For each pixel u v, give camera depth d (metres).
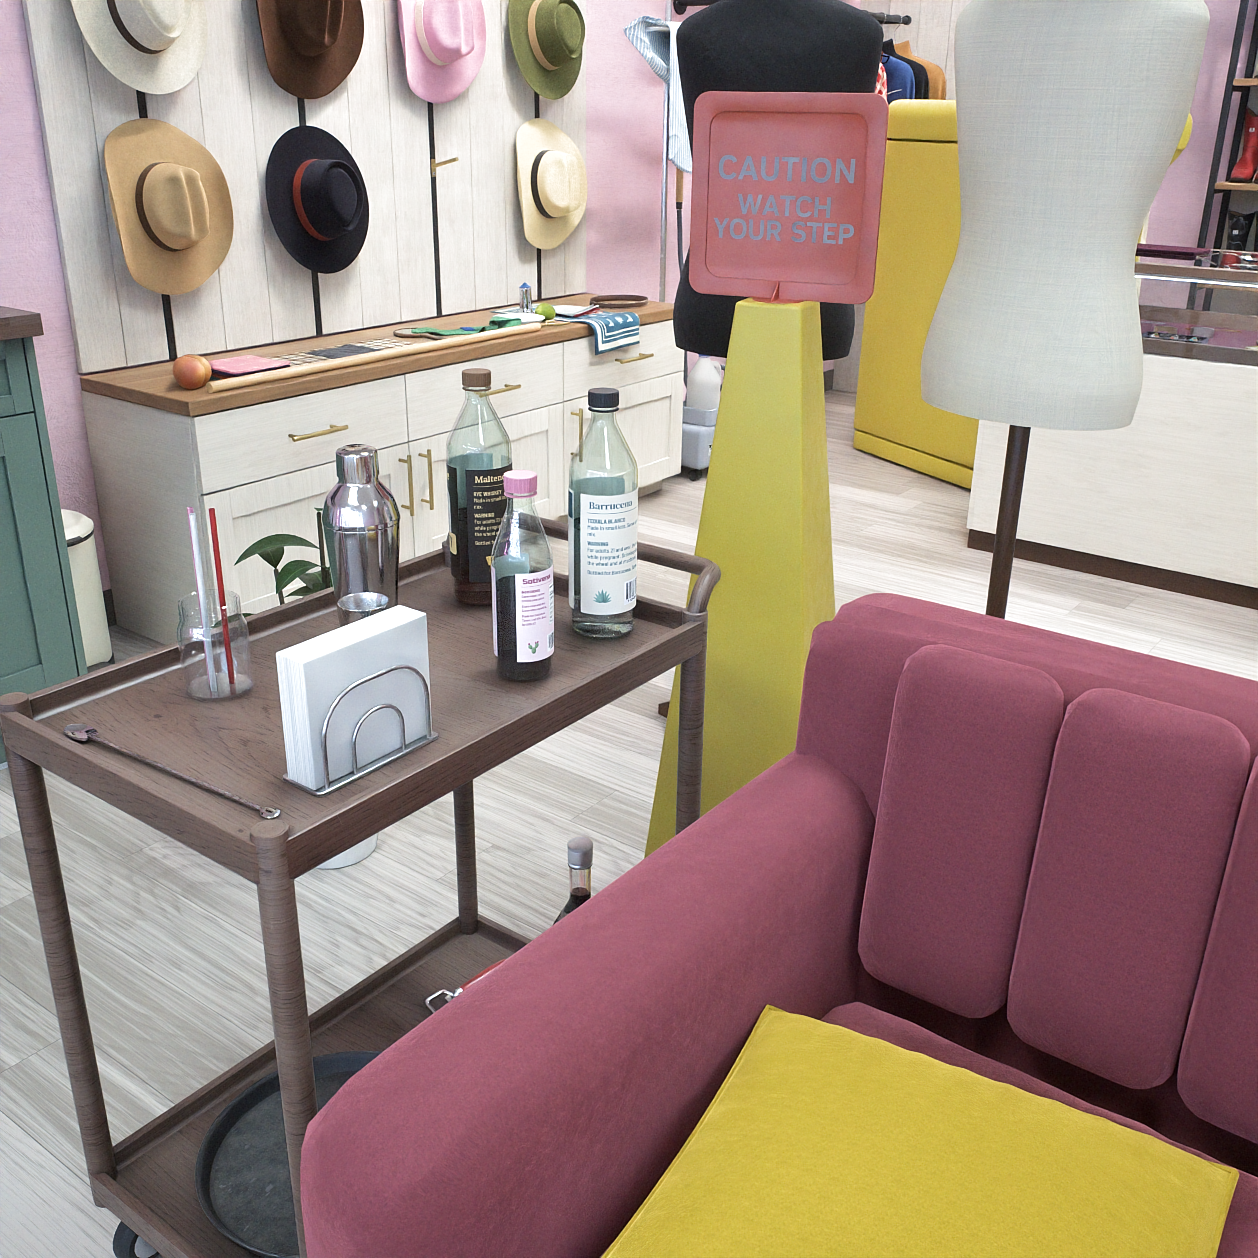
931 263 4.571
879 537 4.090
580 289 4.487
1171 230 6.337
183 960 2.039
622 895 1.114
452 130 3.831
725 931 1.109
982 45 1.756
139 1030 1.885
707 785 1.875
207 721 1.258
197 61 3.056
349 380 3.180
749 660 1.798
